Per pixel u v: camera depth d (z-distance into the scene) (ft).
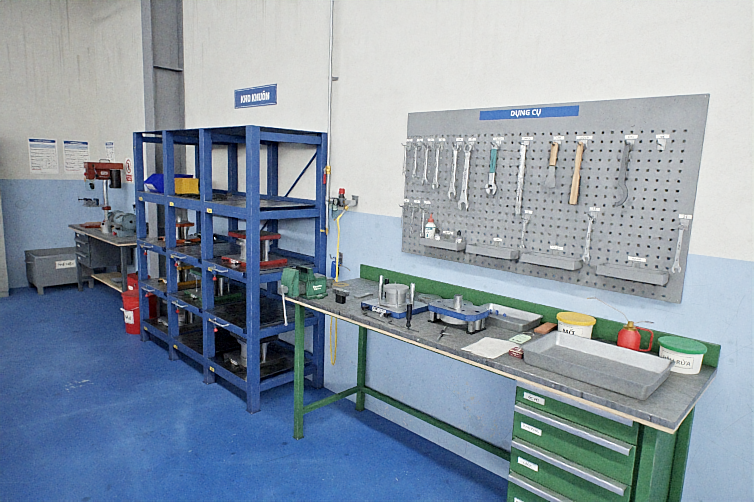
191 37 14.801
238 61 13.161
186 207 11.688
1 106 18.589
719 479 6.333
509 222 7.988
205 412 10.433
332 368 11.562
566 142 7.309
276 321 10.881
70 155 20.410
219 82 13.922
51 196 20.138
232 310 11.449
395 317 7.764
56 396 10.887
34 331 14.860
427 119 8.939
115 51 18.988
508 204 7.972
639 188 6.615
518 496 6.248
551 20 7.303
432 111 8.847
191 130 11.597
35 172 19.626
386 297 8.200
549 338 6.650
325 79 10.846
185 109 15.466
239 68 13.158
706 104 6.017
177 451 8.995
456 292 8.849
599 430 5.462
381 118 9.806
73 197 20.708
